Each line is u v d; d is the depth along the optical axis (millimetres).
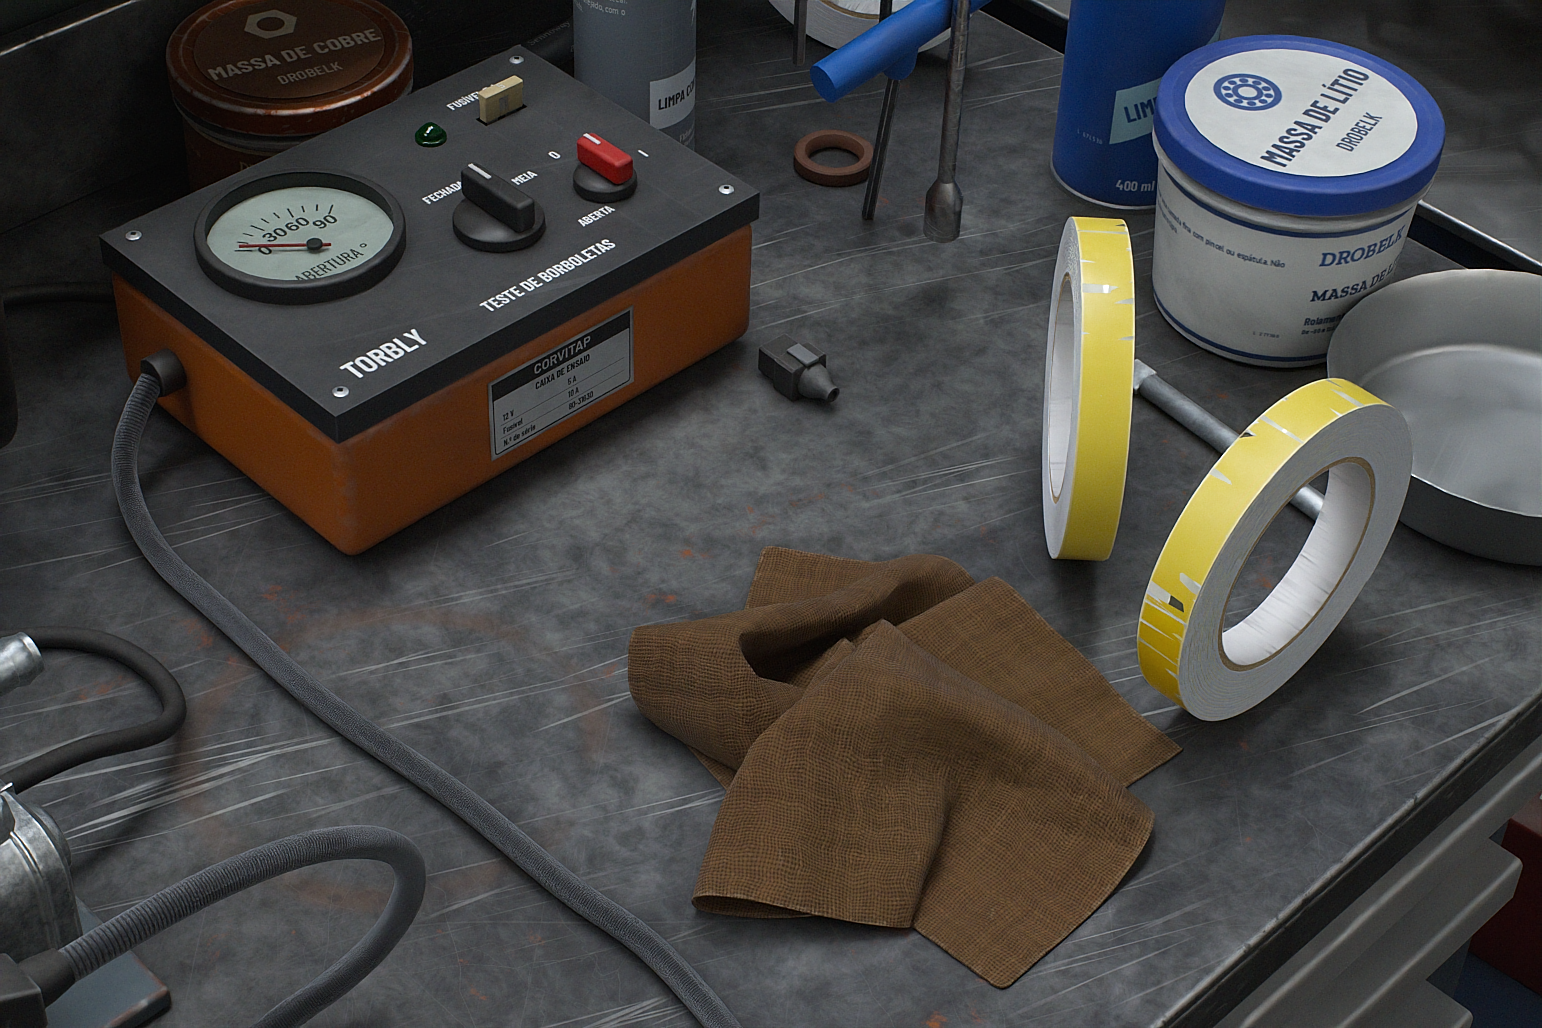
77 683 891
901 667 856
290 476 936
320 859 696
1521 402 1037
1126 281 888
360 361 912
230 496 966
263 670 900
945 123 1031
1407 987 1095
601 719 890
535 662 909
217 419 958
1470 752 896
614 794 864
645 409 1014
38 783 857
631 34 1060
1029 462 1001
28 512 955
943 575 932
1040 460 1002
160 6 1080
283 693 892
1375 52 1313
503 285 949
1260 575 958
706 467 990
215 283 942
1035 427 1016
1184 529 830
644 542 957
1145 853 855
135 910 660
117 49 1075
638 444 998
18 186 1073
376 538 937
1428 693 916
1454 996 1739
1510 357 1057
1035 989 812
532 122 1029
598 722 888
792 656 905
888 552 959
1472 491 995
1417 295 1042
